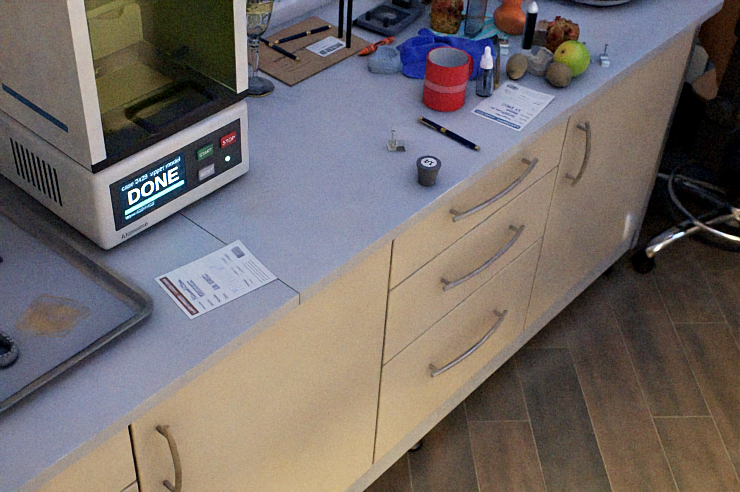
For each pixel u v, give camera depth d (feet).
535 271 7.323
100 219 4.714
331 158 5.610
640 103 7.330
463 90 6.004
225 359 4.642
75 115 4.385
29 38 4.340
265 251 4.960
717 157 8.067
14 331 4.428
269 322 4.648
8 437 3.995
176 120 4.604
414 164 5.607
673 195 9.103
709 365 8.250
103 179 4.588
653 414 7.806
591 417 7.749
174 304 4.635
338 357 5.515
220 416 4.846
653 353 8.325
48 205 5.027
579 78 6.448
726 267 9.241
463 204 5.826
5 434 4.006
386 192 5.390
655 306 8.776
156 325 4.523
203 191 5.178
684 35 7.371
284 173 5.477
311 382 5.408
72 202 4.815
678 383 8.075
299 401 5.404
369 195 5.362
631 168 7.869
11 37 4.452
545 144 6.337
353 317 5.429
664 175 9.638
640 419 7.759
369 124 5.900
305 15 6.927
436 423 7.244
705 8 7.337
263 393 5.063
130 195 4.765
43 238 4.932
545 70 6.422
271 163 5.543
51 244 4.901
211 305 4.638
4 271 4.727
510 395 7.882
